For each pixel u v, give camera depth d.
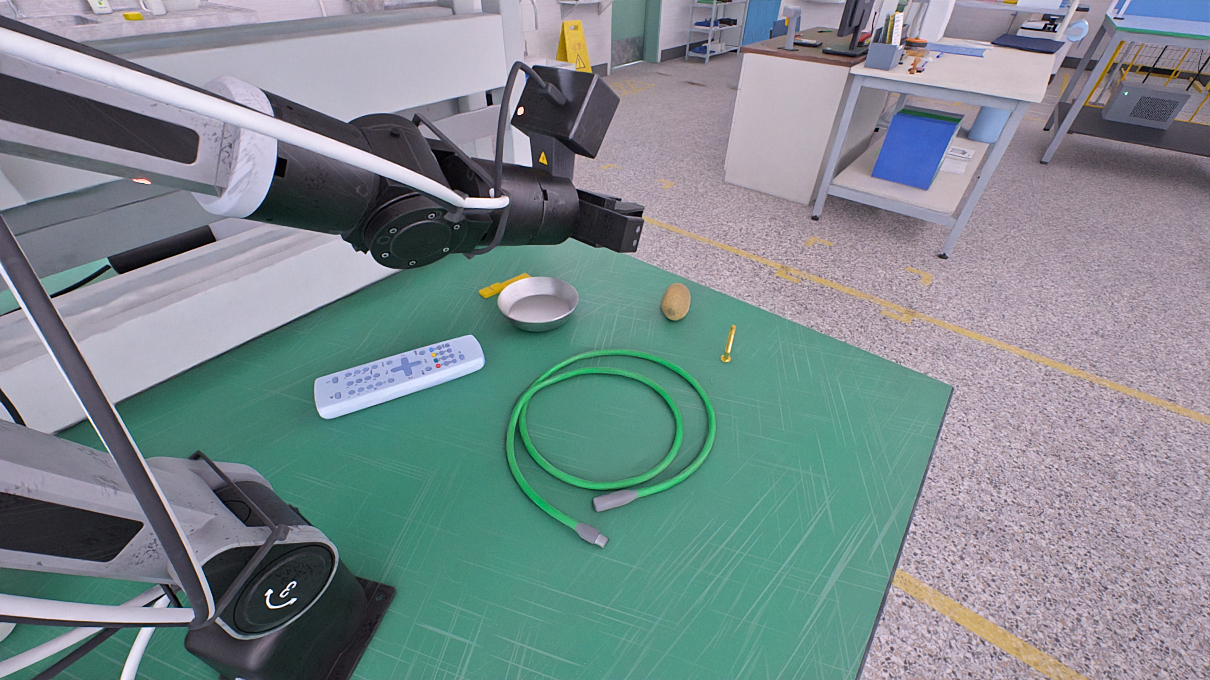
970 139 3.391
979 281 2.248
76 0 2.249
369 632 0.363
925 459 0.502
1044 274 2.309
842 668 0.355
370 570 0.404
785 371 0.601
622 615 0.381
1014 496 1.368
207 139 0.184
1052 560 1.225
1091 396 1.681
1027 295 2.165
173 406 0.538
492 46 0.674
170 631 0.365
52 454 0.195
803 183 2.801
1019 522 1.306
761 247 2.452
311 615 0.313
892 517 0.451
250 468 0.318
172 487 0.242
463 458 0.493
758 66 2.631
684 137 3.782
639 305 0.703
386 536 0.428
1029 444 1.513
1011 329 1.969
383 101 0.589
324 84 0.531
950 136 2.315
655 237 2.511
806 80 2.523
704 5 5.695
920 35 2.858
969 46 2.772
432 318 0.670
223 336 0.571
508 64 0.713
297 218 0.225
